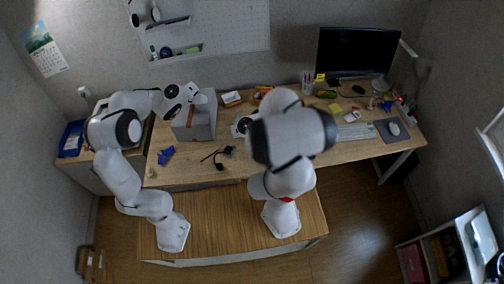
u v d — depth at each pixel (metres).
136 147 1.295
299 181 0.485
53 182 1.234
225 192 1.116
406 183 1.638
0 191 0.702
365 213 1.580
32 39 0.857
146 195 0.715
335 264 1.365
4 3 0.574
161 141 1.272
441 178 1.195
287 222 0.918
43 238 0.978
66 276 1.060
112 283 1.295
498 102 0.650
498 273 0.425
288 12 1.099
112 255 1.463
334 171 1.852
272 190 0.653
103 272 1.252
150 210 0.696
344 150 1.142
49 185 1.183
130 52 1.161
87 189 1.661
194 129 1.166
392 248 1.358
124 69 1.249
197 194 1.117
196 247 0.942
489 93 0.709
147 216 0.719
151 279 1.358
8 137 0.832
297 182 0.485
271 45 1.272
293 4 1.060
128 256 1.468
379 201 1.624
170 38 1.118
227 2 0.998
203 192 1.123
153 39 1.102
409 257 1.184
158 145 1.255
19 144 0.931
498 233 0.602
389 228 1.465
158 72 1.321
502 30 0.504
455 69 0.953
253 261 1.445
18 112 0.934
